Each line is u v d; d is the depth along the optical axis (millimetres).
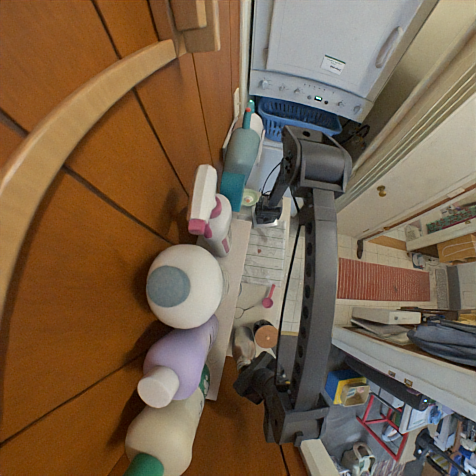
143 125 127
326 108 571
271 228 746
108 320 122
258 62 450
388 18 157
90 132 75
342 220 1382
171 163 207
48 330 57
